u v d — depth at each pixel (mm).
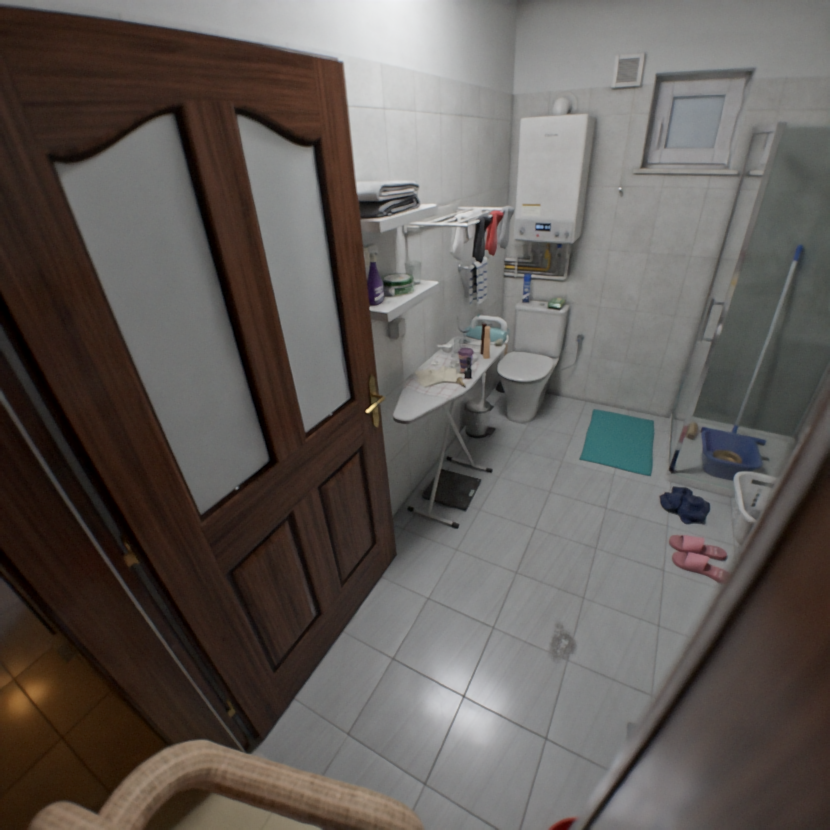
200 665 1410
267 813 1362
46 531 800
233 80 887
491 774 1431
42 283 681
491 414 3401
